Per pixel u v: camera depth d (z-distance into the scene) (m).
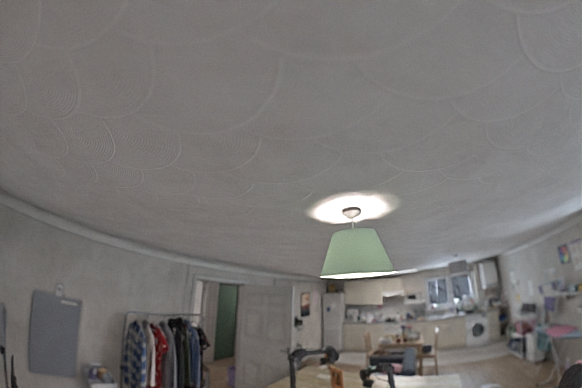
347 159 0.544
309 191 0.722
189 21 0.237
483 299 3.854
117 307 1.683
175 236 1.502
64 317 1.162
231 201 0.822
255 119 0.424
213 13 0.230
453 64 0.268
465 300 4.164
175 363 1.468
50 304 1.091
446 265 4.657
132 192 0.779
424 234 1.302
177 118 0.416
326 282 6.520
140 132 0.450
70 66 0.256
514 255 3.009
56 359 0.910
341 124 0.429
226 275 3.179
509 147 0.430
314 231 1.190
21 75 0.226
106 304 1.594
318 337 5.205
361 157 0.533
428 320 4.104
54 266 1.256
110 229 1.541
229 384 2.785
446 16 0.202
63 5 0.155
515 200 0.771
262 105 0.390
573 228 1.269
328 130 0.448
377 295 5.342
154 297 2.093
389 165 0.560
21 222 1.059
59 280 1.260
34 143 0.442
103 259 1.721
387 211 0.888
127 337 1.493
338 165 0.572
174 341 1.692
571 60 0.154
